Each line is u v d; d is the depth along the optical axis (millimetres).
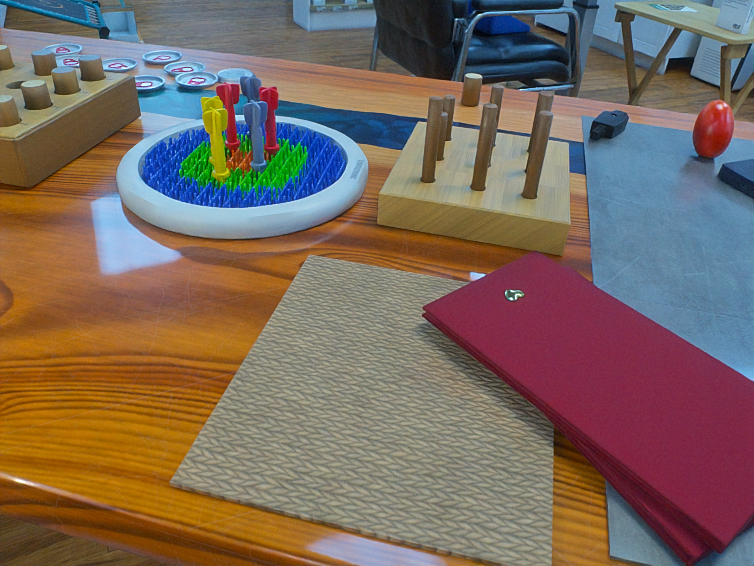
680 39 3635
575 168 696
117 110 702
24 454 342
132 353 414
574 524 325
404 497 330
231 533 311
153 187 575
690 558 306
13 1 2649
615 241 563
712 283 515
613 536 317
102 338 424
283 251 525
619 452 337
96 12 3036
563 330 416
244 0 4792
